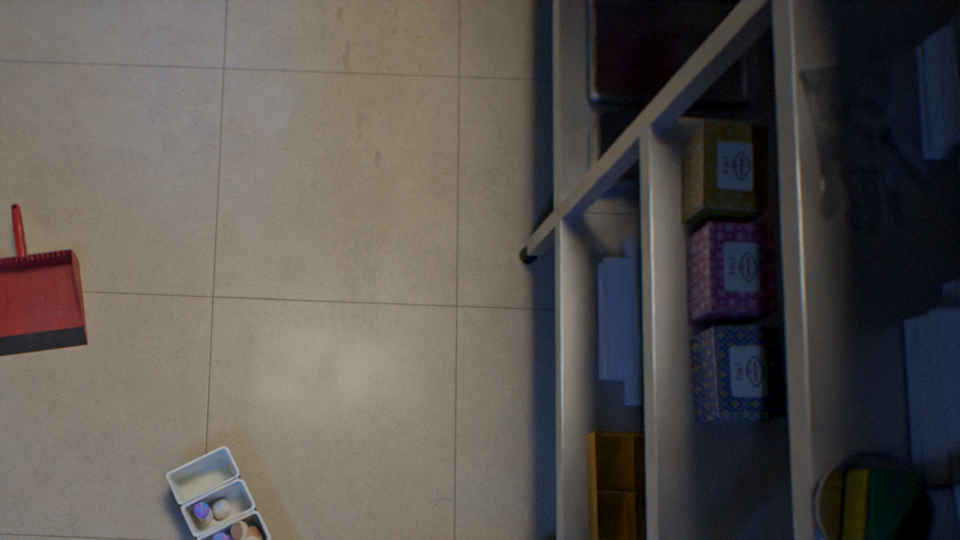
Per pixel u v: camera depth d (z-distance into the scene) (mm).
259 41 1293
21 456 1214
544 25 1294
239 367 1229
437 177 1264
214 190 1263
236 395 1223
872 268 599
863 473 559
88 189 1264
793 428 601
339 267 1247
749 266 783
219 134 1274
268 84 1284
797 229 606
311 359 1230
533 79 1282
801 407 593
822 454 583
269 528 1199
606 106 1106
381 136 1272
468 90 1281
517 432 1214
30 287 1242
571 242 1083
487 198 1259
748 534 795
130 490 1207
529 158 1267
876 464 578
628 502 1032
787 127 622
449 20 1295
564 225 1086
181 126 1276
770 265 783
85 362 1231
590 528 1029
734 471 803
